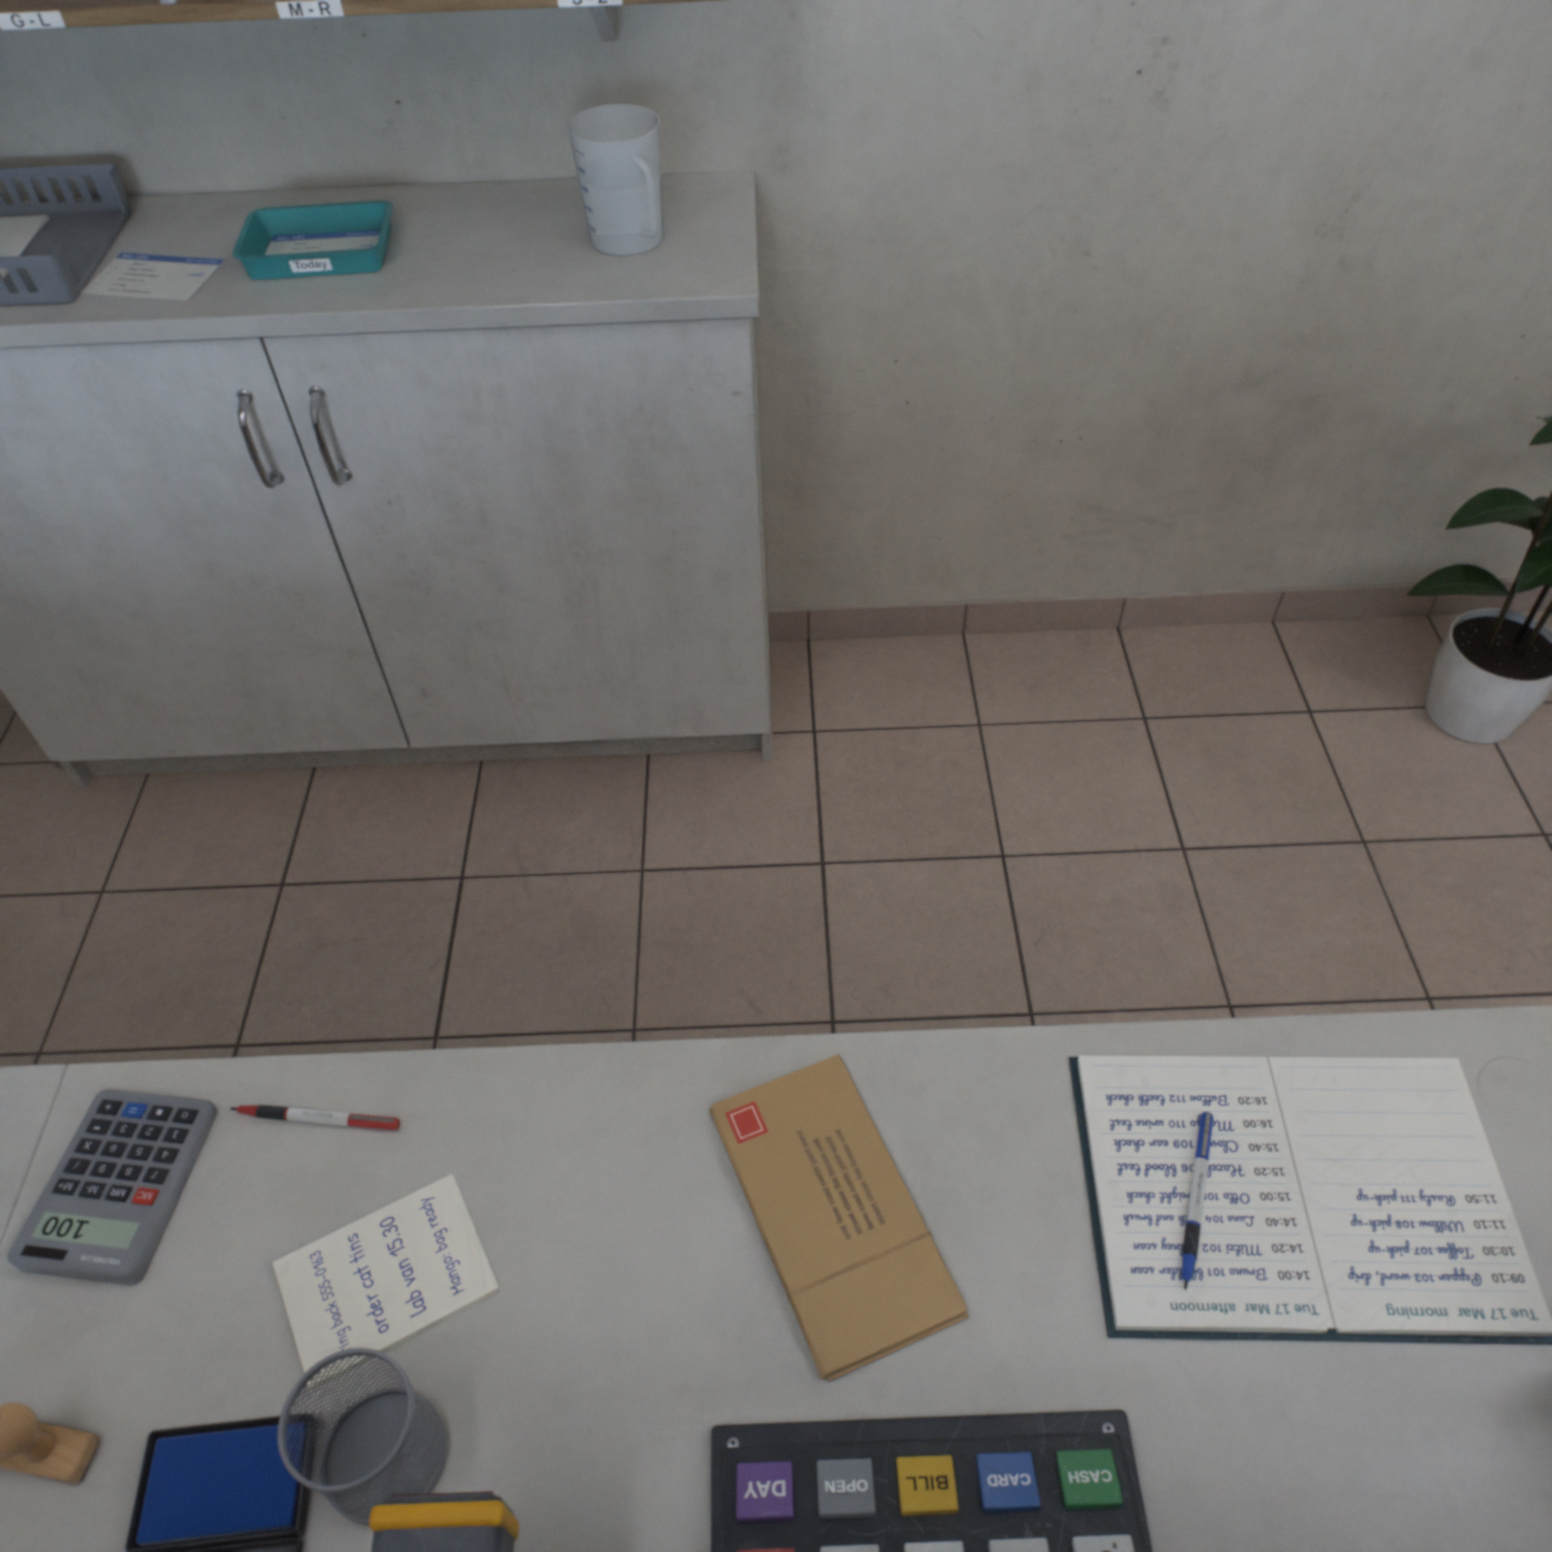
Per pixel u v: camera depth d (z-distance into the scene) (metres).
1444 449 2.208
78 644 2.001
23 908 2.119
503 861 2.156
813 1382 0.891
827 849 2.154
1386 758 2.252
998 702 2.366
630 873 2.132
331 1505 0.849
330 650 2.026
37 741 2.163
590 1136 1.015
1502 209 1.890
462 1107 1.035
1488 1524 0.824
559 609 1.976
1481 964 1.974
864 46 1.698
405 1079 1.052
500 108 1.743
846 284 1.949
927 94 1.746
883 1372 0.894
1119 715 2.337
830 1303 0.913
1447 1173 0.963
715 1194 0.981
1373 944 2.003
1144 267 1.942
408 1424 0.790
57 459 1.747
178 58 1.685
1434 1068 1.019
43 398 1.676
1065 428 2.153
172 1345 0.919
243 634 1.996
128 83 1.706
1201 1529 0.827
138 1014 1.981
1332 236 1.914
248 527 1.842
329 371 1.659
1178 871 2.104
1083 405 2.121
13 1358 0.916
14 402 1.679
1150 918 2.046
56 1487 0.861
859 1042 1.063
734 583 1.947
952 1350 0.903
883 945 2.026
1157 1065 1.028
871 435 2.153
